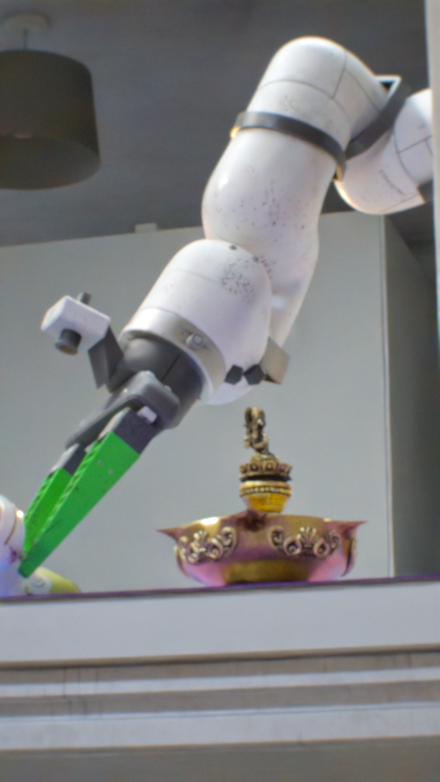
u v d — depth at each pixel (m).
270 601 0.977
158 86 4.618
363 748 0.992
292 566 1.123
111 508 3.422
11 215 5.390
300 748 0.993
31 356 3.523
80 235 5.540
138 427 1.459
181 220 5.437
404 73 4.555
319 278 3.419
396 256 3.495
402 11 4.258
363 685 0.969
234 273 1.547
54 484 1.524
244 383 1.597
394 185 1.696
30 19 4.249
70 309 1.510
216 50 4.439
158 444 3.426
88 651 0.992
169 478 3.407
